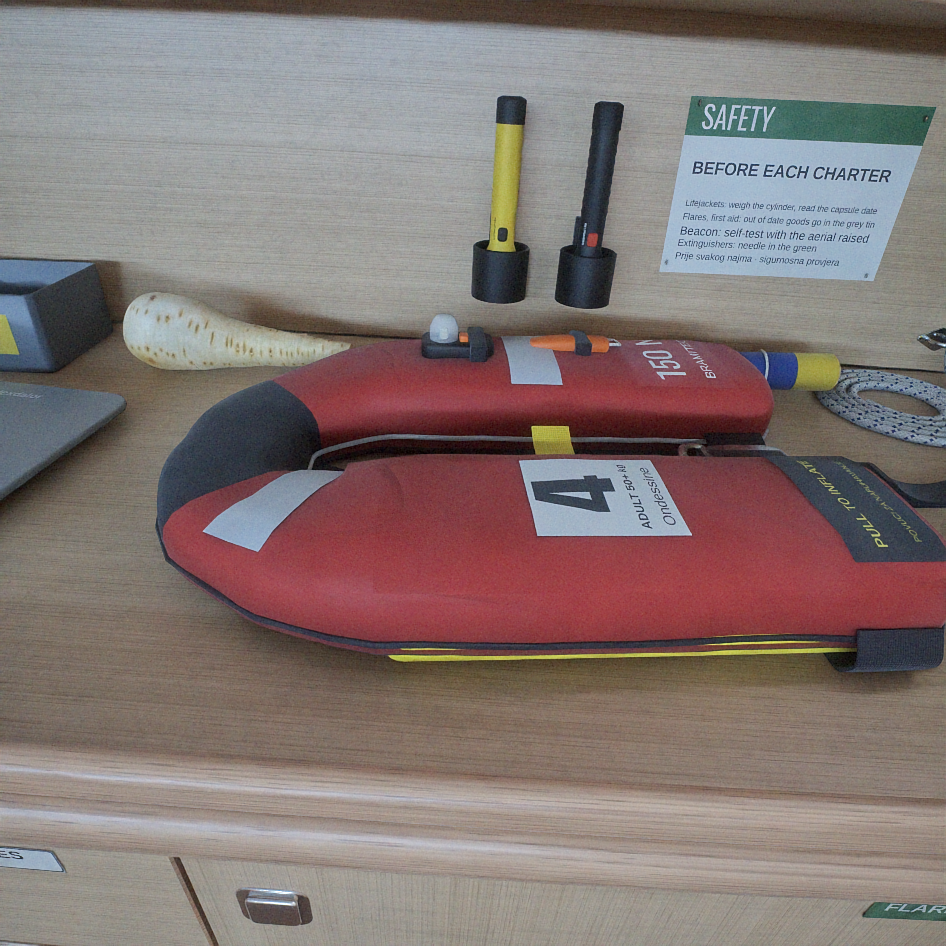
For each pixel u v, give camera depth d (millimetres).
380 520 273
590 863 223
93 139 554
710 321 623
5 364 525
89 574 326
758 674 291
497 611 257
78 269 586
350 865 229
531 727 261
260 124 543
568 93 521
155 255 609
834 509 296
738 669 293
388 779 216
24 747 219
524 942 298
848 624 277
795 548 272
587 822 215
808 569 267
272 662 284
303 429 396
